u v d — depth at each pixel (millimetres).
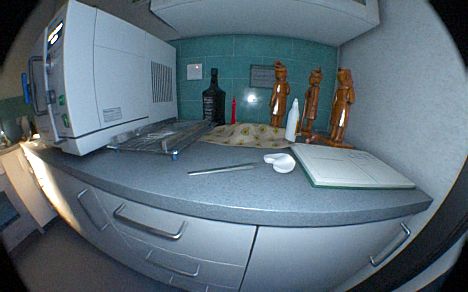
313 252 221
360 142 419
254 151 338
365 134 391
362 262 243
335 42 437
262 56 570
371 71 321
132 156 281
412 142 195
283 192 188
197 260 289
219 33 533
